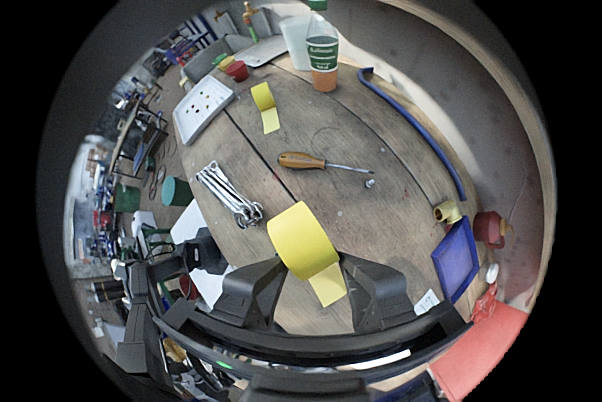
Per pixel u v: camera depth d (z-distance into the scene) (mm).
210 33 703
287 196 282
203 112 374
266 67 359
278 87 330
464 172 201
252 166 306
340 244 251
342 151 274
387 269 66
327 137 284
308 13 225
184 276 1068
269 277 82
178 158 1570
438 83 153
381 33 162
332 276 151
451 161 216
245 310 51
